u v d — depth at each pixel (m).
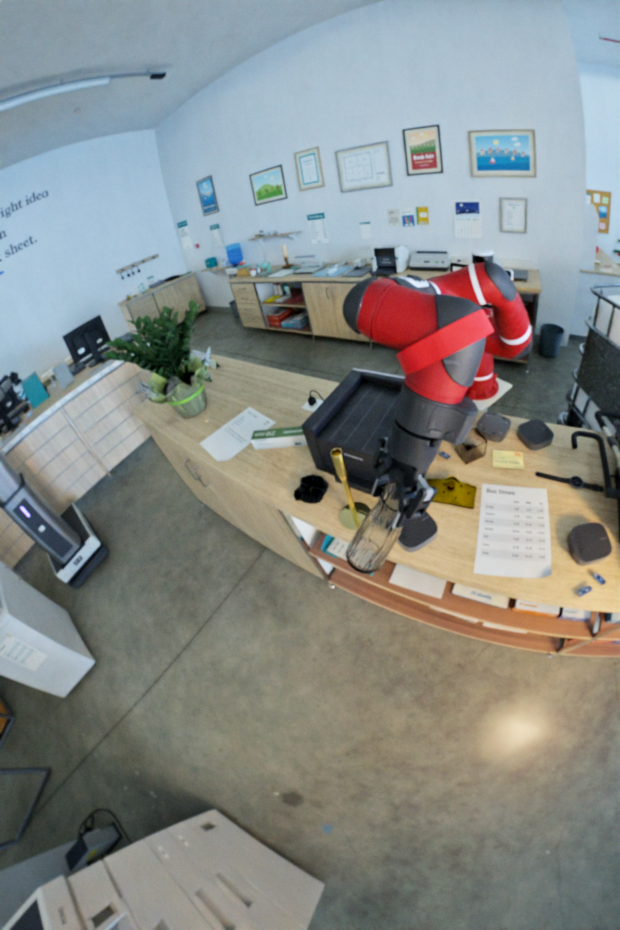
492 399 1.238
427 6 1.808
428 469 0.964
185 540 1.670
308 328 4.152
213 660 0.988
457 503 0.822
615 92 2.802
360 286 0.397
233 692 0.839
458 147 2.646
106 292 4.315
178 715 0.619
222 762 0.418
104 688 0.568
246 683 0.900
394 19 2.026
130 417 2.316
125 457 2.401
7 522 1.053
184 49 2.013
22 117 1.167
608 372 1.487
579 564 0.577
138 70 1.982
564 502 0.756
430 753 0.550
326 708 0.812
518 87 2.033
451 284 0.704
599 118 3.247
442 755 0.529
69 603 1.012
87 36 0.820
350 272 3.419
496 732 0.585
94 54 1.158
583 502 0.736
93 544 1.356
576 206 2.410
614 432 1.480
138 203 4.474
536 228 2.725
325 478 0.982
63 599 1.017
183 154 4.231
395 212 3.337
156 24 1.281
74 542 1.219
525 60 1.828
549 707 0.618
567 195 2.400
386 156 3.011
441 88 2.356
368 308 0.383
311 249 4.145
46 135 1.986
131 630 1.023
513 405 2.503
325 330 3.872
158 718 0.550
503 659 0.930
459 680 0.886
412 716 0.753
